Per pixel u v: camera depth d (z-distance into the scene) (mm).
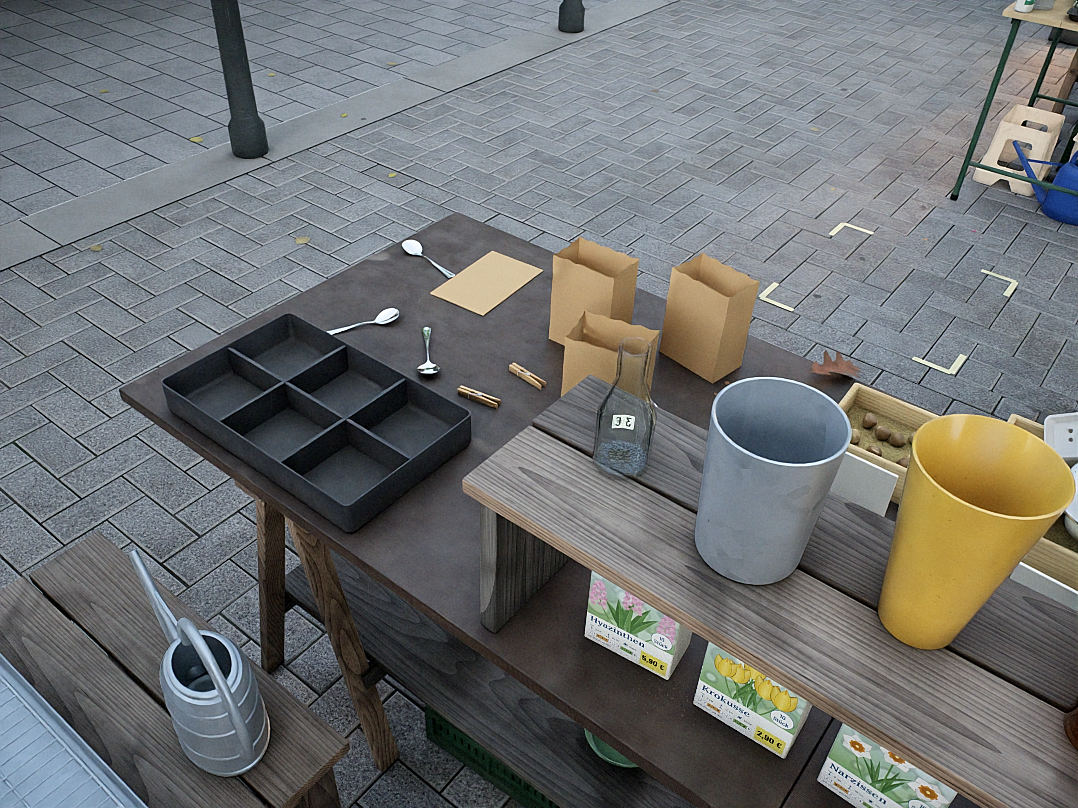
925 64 4985
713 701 972
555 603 1098
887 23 5550
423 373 1419
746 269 3214
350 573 1743
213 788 1151
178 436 1324
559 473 928
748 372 1473
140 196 3482
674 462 947
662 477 929
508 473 925
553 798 1420
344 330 1525
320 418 1315
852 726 733
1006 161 4003
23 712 1220
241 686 1103
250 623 1973
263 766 1176
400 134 4014
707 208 3566
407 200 3534
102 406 2517
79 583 1394
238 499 2261
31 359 2672
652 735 967
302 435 1311
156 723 1218
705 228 3439
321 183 3619
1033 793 678
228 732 1102
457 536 1176
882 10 5782
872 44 5234
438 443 1243
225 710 1085
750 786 926
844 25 5490
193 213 3390
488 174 3733
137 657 1296
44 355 2689
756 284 1382
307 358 1454
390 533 1176
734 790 922
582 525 873
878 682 748
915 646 772
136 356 2699
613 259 1452
